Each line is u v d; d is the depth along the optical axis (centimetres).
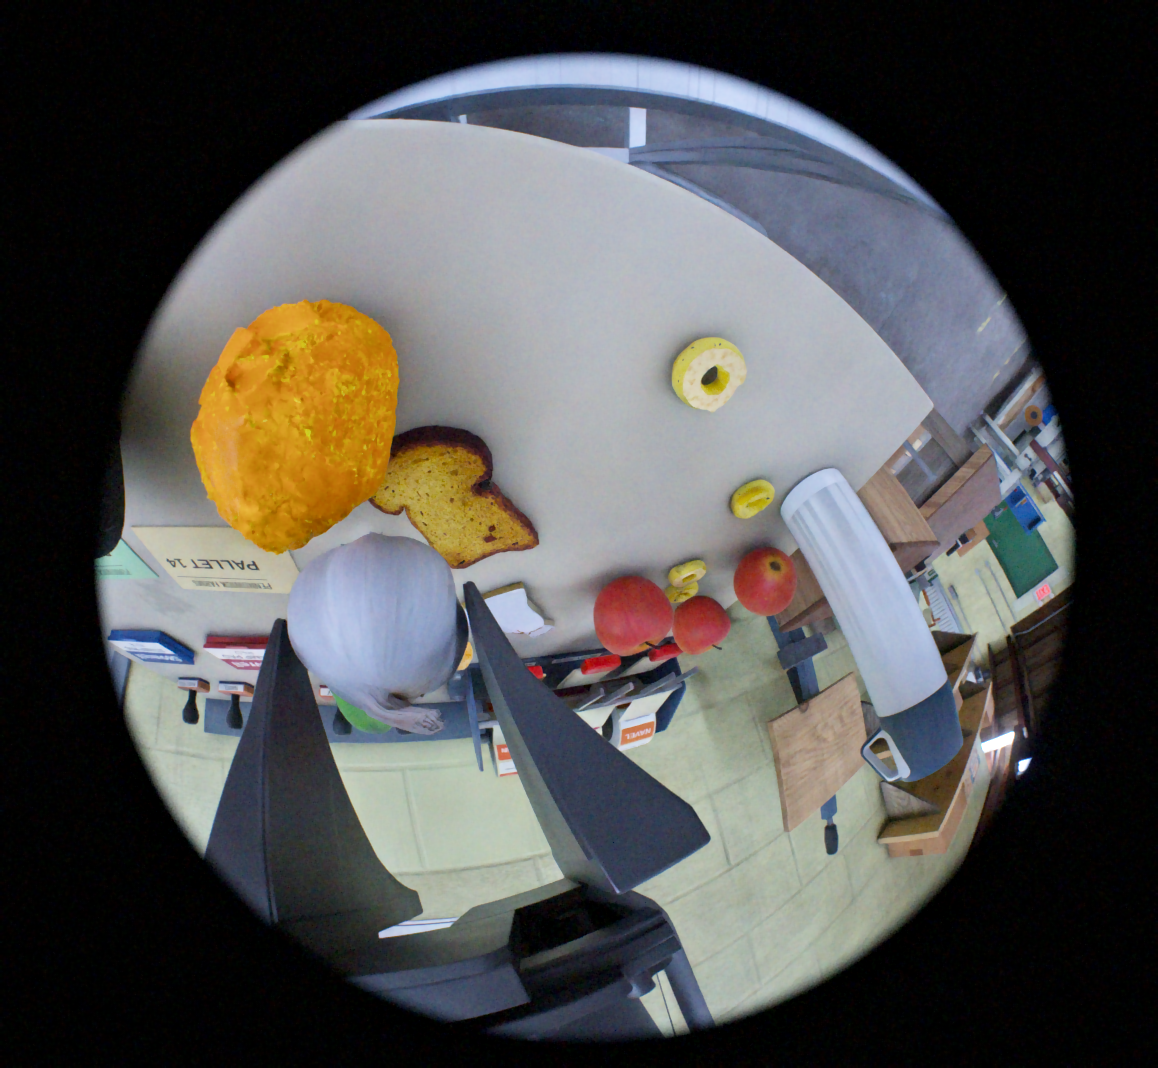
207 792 29.1
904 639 16.6
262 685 5.2
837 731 61.4
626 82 5.9
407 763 50.9
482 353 11.7
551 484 19.0
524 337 11.7
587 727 6.3
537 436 16.0
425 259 8.0
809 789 52.7
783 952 38.1
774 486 24.4
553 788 5.3
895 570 18.8
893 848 56.2
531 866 46.2
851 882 51.2
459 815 48.5
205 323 5.8
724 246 9.4
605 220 8.3
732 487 23.3
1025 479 253.4
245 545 14.9
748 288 11.1
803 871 53.3
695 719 73.7
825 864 54.8
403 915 6.3
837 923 42.8
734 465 21.2
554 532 22.7
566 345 12.4
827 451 22.1
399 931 30.3
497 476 17.4
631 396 15.2
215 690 34.6
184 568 13.8
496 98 6.7
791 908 46.4
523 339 11.7
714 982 33.3
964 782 56.0
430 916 34.5
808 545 24.2
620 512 22.7
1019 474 140.5
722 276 10.6
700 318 12.2
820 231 67.4
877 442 22.5
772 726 56.8
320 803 5.4
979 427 190.6
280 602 20.8
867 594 19.3
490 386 13.1
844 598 21.0
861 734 63.9
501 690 6.7
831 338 13.5
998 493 79.4
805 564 51.6
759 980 33.2
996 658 292.9
